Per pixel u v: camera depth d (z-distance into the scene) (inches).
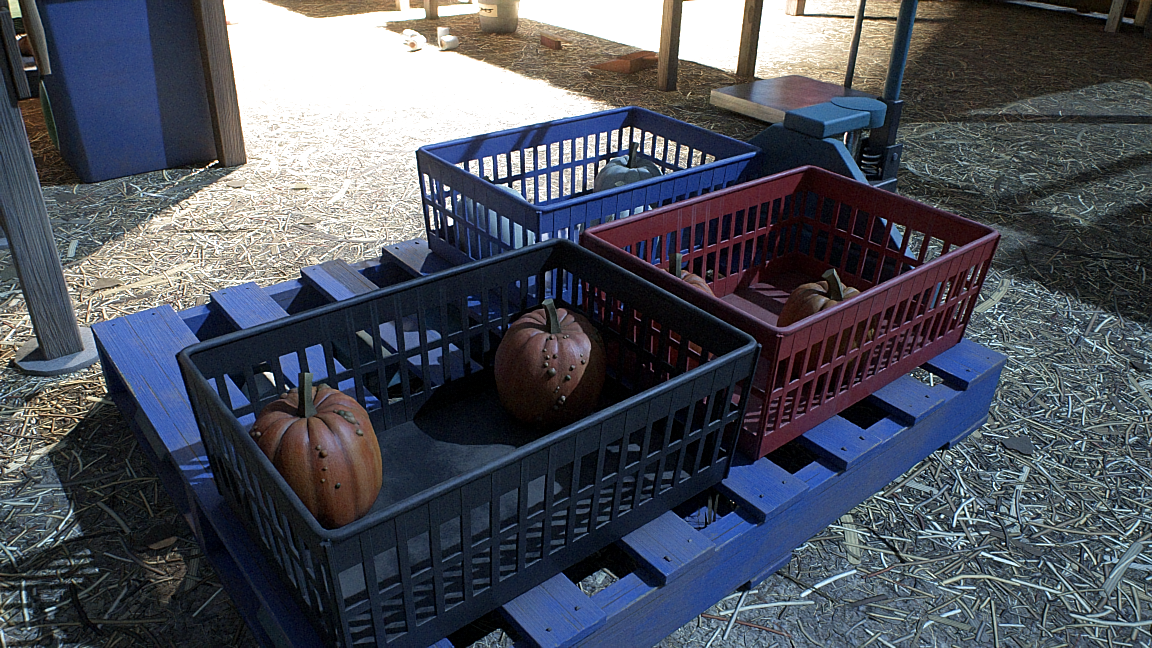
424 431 48.43
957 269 53.37
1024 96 147.85
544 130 72.91
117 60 92.56
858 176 64.64
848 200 63.35
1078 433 60.14
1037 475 55.86
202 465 45.46
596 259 49.45
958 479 55.29
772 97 126.86
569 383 46.51
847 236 64.15
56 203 90.96
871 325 51.87
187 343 56.24
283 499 31.77
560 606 37.95
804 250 69.67
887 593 46.52
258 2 204.30
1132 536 50.90
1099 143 124.44
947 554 49.26
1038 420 61.42
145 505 50.57
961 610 45.56
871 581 47.27
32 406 58.77
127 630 42.51
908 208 59.75
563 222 57.58
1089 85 158.17
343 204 92.94
